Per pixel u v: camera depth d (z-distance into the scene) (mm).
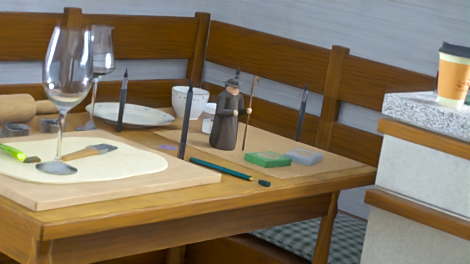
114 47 2804
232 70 3031
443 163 1915
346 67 2707
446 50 1909
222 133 2032
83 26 2702
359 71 2680
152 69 2990
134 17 2830
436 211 1916
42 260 1548
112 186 1627
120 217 1562
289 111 2846
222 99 2016
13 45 2548
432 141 1890
